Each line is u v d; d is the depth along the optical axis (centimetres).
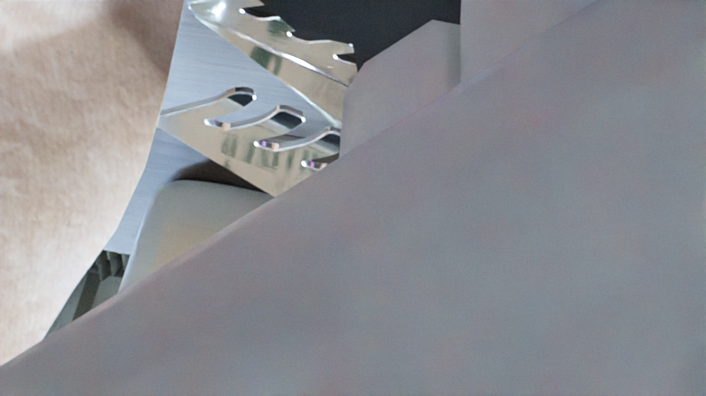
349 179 5.7
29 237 35.4
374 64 7.4
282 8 9.5
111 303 6.3
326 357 5.1
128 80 37.5
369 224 5.3
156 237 54.2
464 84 5.6
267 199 53.6
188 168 54.1
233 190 53.8
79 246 36.5
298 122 38.3
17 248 35.1
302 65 42.2
